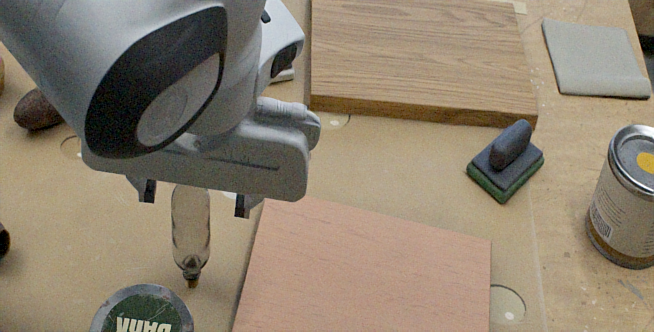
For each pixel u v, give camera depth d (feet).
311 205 3.148
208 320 2.892
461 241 3.122
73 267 2.962
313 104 3.568
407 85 3.639
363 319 2.862
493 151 3.357
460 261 3.064
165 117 1.822
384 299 2.923
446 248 3.094
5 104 3.407
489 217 3.326
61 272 2.944
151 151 1.849
